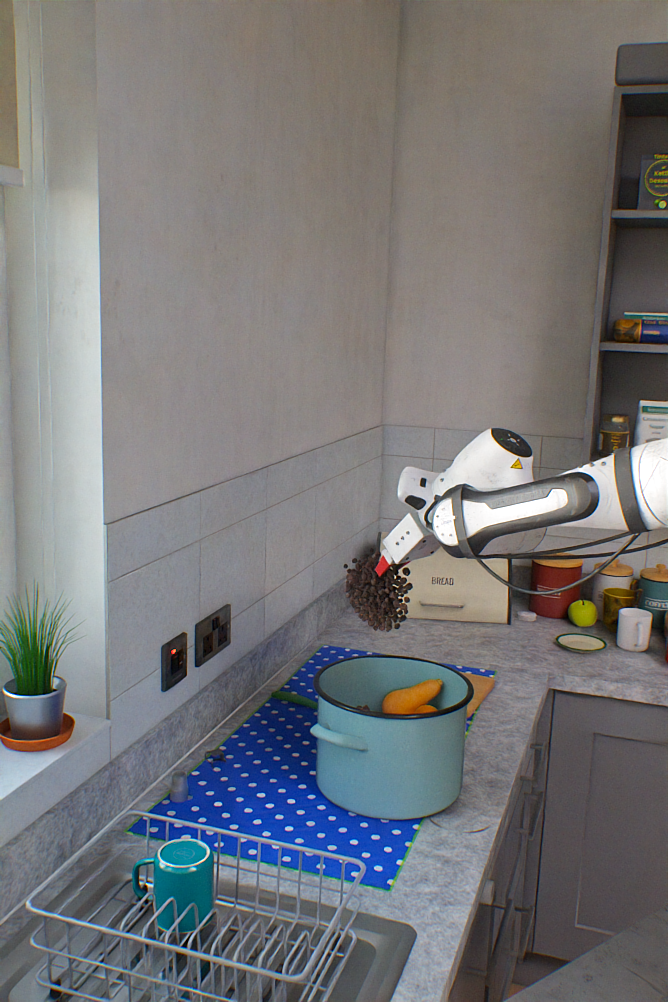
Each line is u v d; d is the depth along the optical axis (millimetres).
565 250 2687
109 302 1445
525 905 2435
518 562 2880
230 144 1779
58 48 1370
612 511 1199
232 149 1789
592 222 2651
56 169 1406
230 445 1907
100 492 1480
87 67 1361
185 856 1274
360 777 1581
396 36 2699
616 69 2269
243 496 1972
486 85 2676
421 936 1303
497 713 2042
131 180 1471
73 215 1410
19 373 1489
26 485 1522
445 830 1573
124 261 1474
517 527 1260
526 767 2175
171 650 1713
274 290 2043
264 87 1897
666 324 2422
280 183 2018
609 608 2577
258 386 2011
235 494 1933
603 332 2521
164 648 1691
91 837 1506
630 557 2771
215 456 1846
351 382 2612
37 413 1491
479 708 2065
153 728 1694
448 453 2890
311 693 2112
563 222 2675
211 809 1611
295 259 2139
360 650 2390
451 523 1317
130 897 1332
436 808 1604
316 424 2376
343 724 1584
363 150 2518
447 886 1419
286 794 1670
